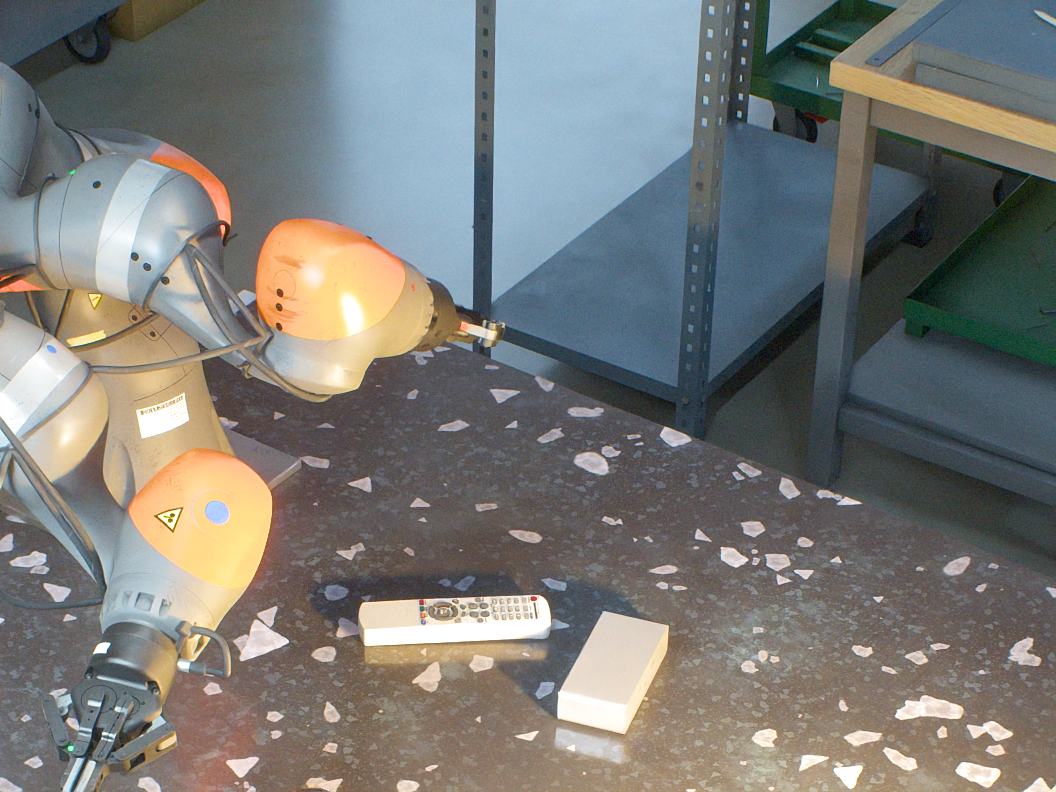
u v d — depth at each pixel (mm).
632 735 3041
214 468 2586
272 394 3551
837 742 3037
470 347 5140
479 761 3003
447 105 5872
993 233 5027
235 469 2598
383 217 5504
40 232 2686
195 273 2651
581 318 4986
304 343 2661
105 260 2680
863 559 3298
